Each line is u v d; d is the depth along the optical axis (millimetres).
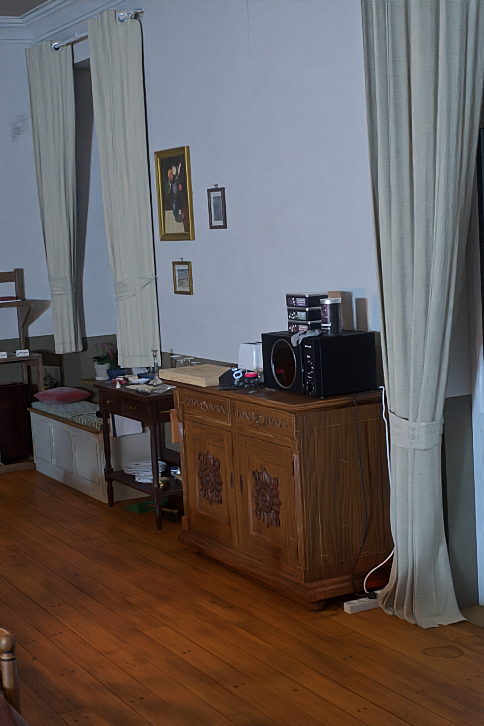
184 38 7175
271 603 5707
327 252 6038
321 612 5537
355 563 5618
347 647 5073
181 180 7392
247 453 5901
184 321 7586
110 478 7763
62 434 8538
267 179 6487
